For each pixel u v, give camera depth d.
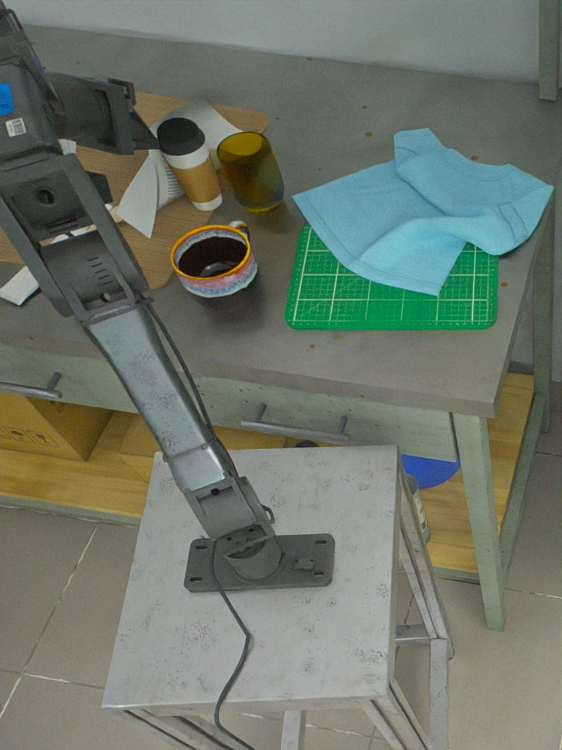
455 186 1.123
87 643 1.728
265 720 1.655
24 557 1.822
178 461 0.797
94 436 1.738
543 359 1.746
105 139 0.914
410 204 1.116
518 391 1.831
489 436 1.772
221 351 0.995
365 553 0.965
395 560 0.995
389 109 1.220
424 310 1.027
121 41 1.293
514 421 1.792
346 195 1.123
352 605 0.933
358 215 1.102
